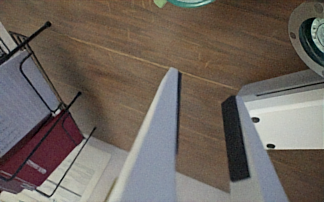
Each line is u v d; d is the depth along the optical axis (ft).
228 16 0.920
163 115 0.167
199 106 1.541
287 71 1.021
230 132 0.215
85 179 3.055
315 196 1.946
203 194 2.993
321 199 1.946
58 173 3.093
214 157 2.145
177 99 0.192
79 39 1.473
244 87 1.138
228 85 1.254
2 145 1.639
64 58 1.761
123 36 1.276
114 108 2.162
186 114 1.701
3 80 1.391
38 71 1.616
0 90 1.405
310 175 1.691
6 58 1.225
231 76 1.188
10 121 1.600
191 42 1.110
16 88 1.510
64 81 2.122
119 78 1.670
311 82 0.825
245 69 1.111
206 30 1.018
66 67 1.872
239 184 0.187
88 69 1.749
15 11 1.509
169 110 0.174
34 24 1.544
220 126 1.643
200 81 1.323
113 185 2.904
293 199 2.197
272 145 1.063
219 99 1.389
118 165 3.209
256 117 0.947
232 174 0.191
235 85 1.231
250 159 0.184
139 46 1.290
